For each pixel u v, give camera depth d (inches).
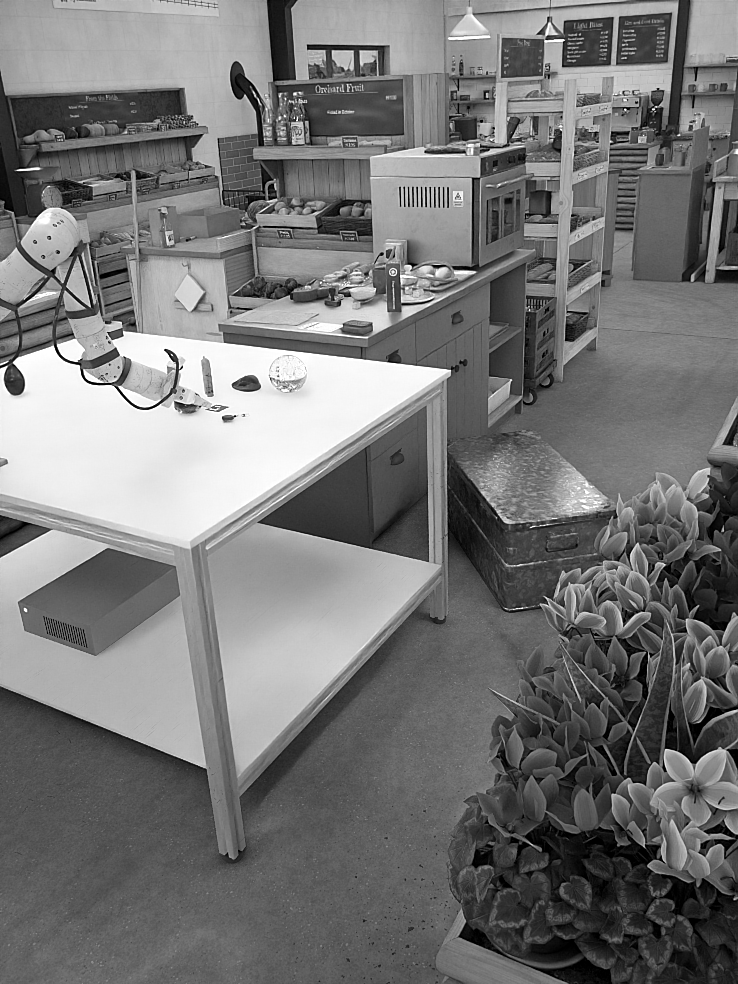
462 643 116.77
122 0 296.20
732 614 51.76
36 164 276.56
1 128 255.00
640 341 241.73
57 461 86.48
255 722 89.70
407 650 115.89
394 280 135.31
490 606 124.59
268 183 304.98
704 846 45.78
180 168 324.02
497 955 46.30
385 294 146.27
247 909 80.51
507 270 167.83
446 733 100.90
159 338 127.71
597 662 50.39
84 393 105.78
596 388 207.73
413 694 107.55
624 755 47.96
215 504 75.94
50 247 72.09
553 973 46.67
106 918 80.31
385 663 113.52
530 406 198.54
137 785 95.53
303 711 91.41
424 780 94.30
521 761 44.25
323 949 76.45
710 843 40.99
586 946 43.38
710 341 238.74
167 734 88.63
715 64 436.66
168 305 212.78
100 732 103.73
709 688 47.34
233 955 76.31
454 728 101.61
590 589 55.27
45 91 275.83
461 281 154.88
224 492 78.11
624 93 456.59
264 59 366.56
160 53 315.35
